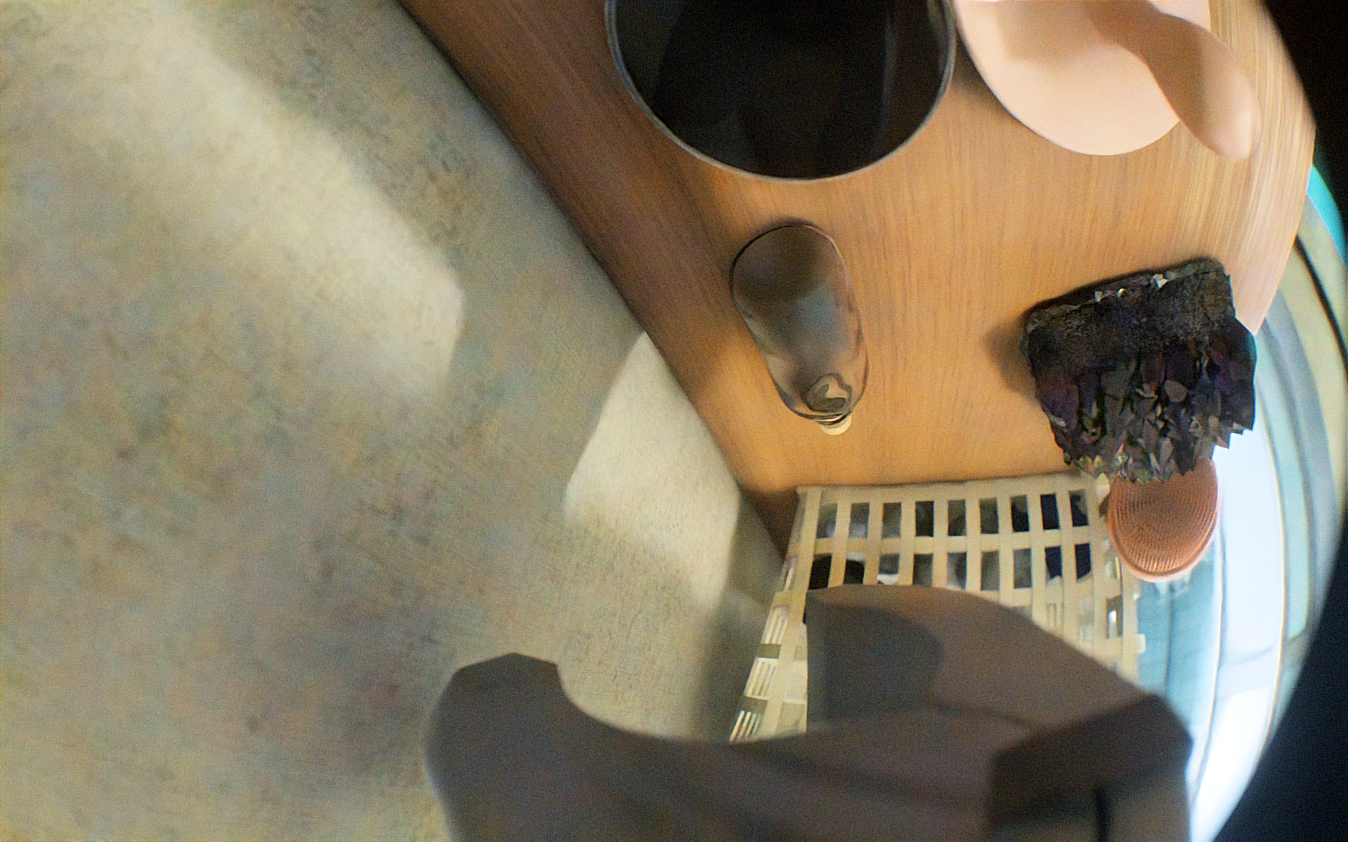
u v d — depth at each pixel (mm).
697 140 109
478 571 141
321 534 103
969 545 212
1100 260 96
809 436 257
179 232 81
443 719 66
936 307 152
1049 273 113
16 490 52
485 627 141
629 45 93
